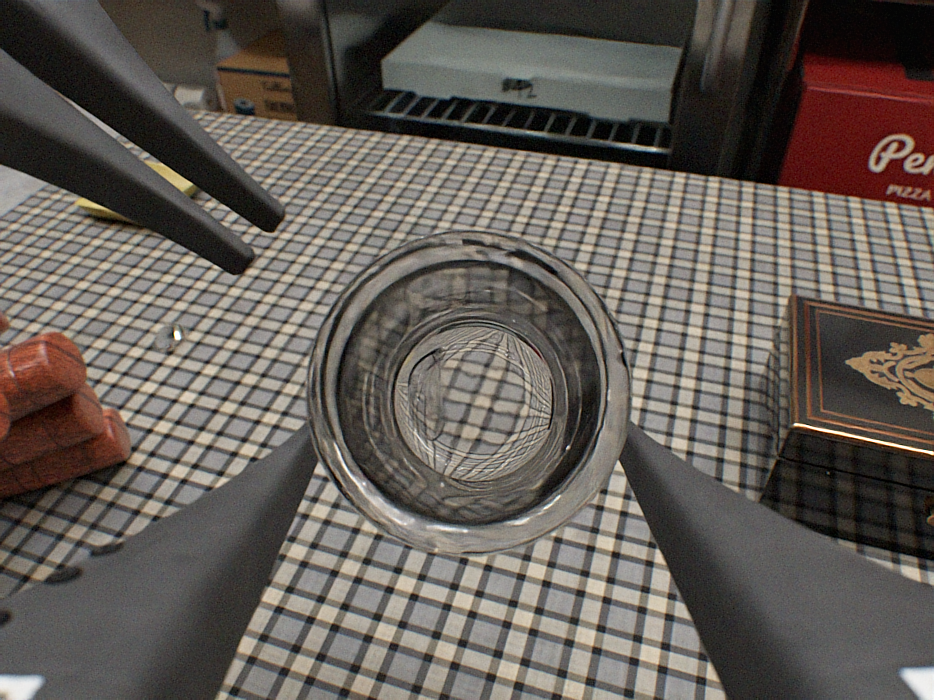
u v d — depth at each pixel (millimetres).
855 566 102
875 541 381
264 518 130
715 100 816
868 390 364
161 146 173
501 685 335
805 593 95
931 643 83
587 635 352
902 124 960
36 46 162
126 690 80
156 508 413
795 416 352
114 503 416
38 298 566
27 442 375
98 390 487
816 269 574
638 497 156
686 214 639
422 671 340
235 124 799
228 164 174
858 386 367
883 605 91
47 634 87
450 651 347
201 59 1892
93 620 90
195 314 547
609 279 569
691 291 556
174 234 163
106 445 413
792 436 353
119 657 84
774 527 115
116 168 151
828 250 594
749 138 1372
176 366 504
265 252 607
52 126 144
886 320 405
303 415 466
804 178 1052
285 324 536
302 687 335
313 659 346
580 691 332
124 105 167
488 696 331
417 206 658
